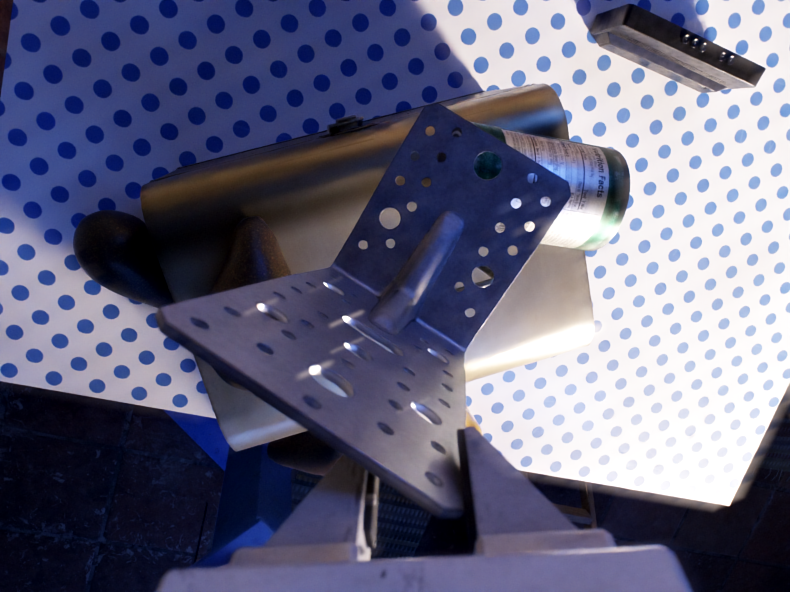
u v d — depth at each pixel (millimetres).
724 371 705
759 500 1908
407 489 125
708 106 604
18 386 1384
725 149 621
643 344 673
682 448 727
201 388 595
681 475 739
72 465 1464
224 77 517
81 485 1483
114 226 487
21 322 546
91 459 1468
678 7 569
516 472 134
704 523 1895
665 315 667
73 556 1536
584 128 588
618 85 581
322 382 428
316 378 427
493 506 124
